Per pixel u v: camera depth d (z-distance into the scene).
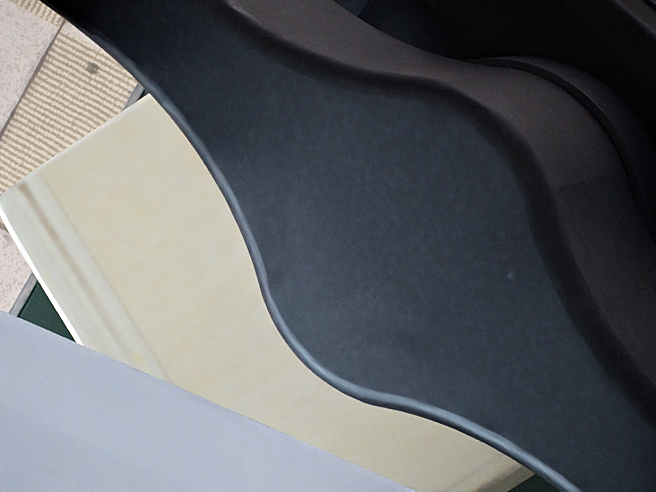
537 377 0.078
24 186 0.214
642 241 0.086
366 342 0.083
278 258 0.084
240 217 0.085
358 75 0.081
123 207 0.212
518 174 0.077
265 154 0.084
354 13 0.102
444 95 0.078
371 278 0.082
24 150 1.270
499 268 0.078
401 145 0.080
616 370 0.076
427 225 0.080
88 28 0.088
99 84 1.267
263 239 0.084
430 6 0.096
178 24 0.085
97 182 0.213
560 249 0.077
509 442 0.080
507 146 0.077
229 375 0.208
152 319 0.210
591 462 0.078
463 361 0.080
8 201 0.214
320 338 0.084
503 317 0.079
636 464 0.077
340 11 0.093
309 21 0.088
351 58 0.083
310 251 0.083
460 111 0.078
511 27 0.094
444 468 0.203
